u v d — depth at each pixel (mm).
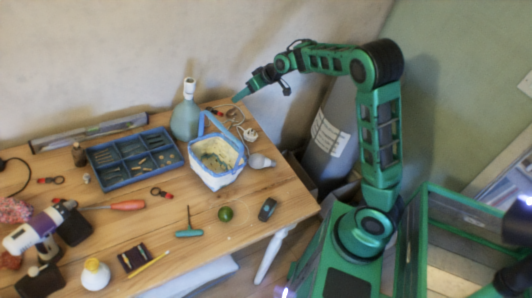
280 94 1848
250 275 1875
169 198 1208
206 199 1240
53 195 1125
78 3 1013
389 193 965
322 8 1554
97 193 1164
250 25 1412
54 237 1041
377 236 1062
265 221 1225
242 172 1352
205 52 1391
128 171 1212
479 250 1236
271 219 1245
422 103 1816
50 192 1129
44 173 1168
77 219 1049
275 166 1407
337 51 922
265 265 1660
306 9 1508
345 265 1157
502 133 1526
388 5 1783
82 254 1027
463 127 1667
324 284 1098
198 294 1754
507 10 1382
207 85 1526
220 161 1340
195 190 1254
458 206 1195
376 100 843
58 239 1039
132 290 994
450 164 1776
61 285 941
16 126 1186
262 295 1820
